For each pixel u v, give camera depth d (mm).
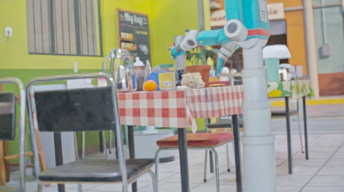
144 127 6521
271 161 2177
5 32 4795
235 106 2515
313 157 4579
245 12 2151
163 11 7490
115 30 6639
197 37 2104
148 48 7386
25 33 5063
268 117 2189
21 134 1623
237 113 2530
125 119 2118
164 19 7486
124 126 6664
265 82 2201
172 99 2022
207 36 2074
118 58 2275
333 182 3417
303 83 4229
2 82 1674
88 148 5934
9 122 1613
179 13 7368
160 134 4871
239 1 2068
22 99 1636
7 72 4801
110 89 1790
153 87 2217
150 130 5053
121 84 2262
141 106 2090
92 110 1811
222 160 4800
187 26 7314
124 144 6670
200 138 2802
